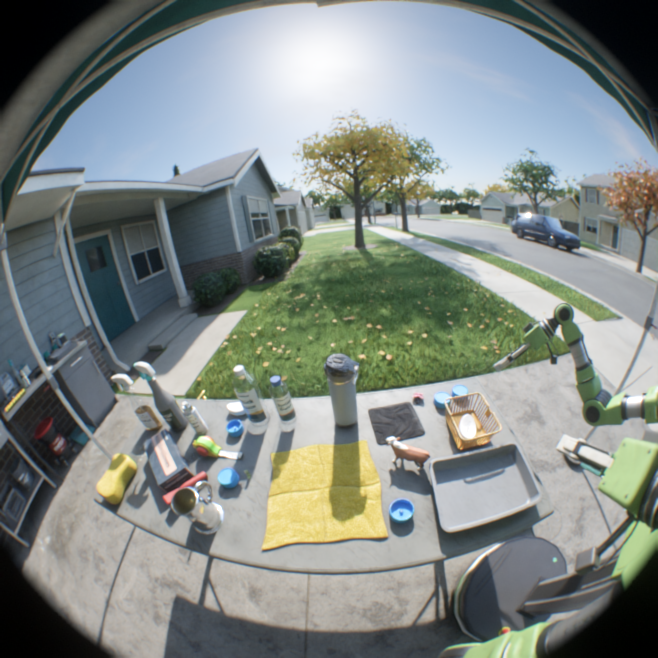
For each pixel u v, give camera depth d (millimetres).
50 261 1299
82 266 2536
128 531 731
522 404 1382
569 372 1474
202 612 412
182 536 375
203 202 4725
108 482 424
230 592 566
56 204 1035
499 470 456
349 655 266
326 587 631
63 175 808
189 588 528
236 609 479
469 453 501
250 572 693
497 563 426
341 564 338
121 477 469
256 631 376
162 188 2923
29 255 960
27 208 636
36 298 1136
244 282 5732
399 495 481
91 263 2744
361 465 579
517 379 1627
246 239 5771
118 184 1940
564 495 650
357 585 628
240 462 620
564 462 831
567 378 1424
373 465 571
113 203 2323
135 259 4005
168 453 575
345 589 614
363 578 659
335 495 506
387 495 488
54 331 1412
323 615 488
